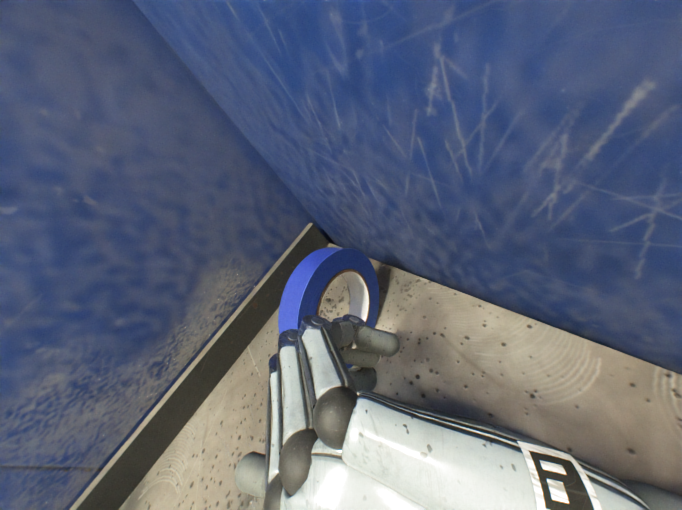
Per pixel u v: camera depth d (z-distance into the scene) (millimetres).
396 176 188
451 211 182
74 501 301
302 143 235
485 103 110
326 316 327
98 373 281
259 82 199
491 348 212
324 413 71
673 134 82
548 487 57
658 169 92
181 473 298
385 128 157
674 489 132
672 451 139
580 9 74
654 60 73
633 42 72
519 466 60
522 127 108
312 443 79
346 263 230
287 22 139
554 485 57
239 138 308
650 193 99
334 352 96
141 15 228
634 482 66
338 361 91
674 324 142
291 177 321
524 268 183
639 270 128
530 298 209
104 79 224
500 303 248
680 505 60
